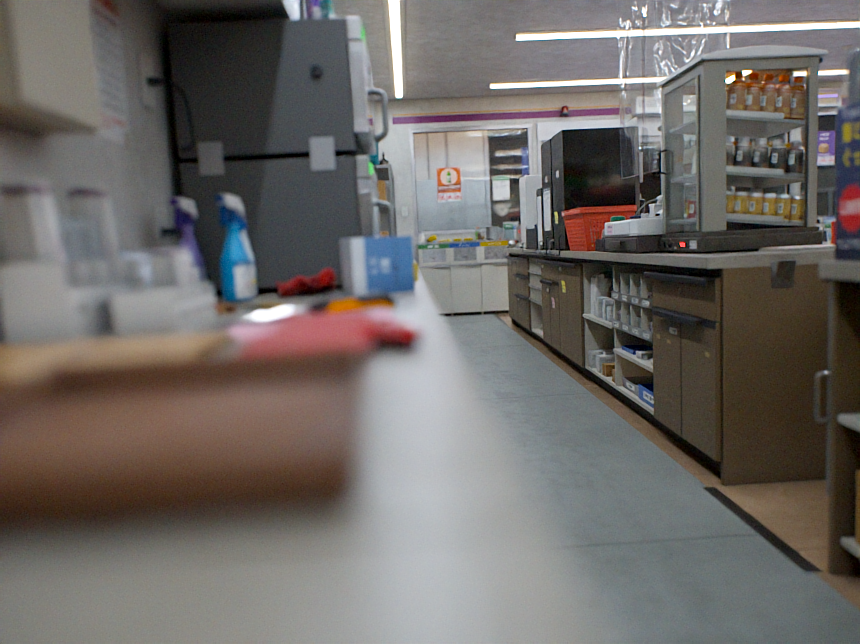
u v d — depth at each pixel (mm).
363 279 1484
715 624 1482
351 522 262
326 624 192
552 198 4494
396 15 5010
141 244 1461
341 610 199
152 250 1079
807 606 1534
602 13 5323
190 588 217
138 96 1489
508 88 7798
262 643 184
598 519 2060
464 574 217
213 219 1666
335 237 1684
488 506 271
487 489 290
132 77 1461
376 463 332
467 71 6926
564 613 191
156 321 946
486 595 203
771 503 2116
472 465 322
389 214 2034
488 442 357
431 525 257
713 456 2298
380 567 224
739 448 2266
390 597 205
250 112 1642
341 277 1696
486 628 186
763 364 2238
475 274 7874
